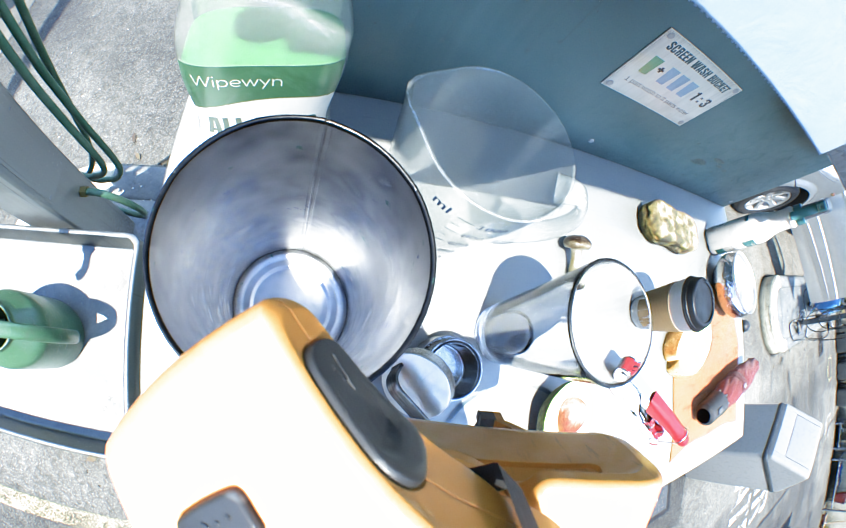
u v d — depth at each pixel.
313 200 0.200
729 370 0.524
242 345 0.055
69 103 0.422
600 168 0.475
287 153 0.148
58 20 0.926
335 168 0.159
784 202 2.259
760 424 1.279
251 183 0.162
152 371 0.241
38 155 0.387
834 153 0.228
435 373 0.279
